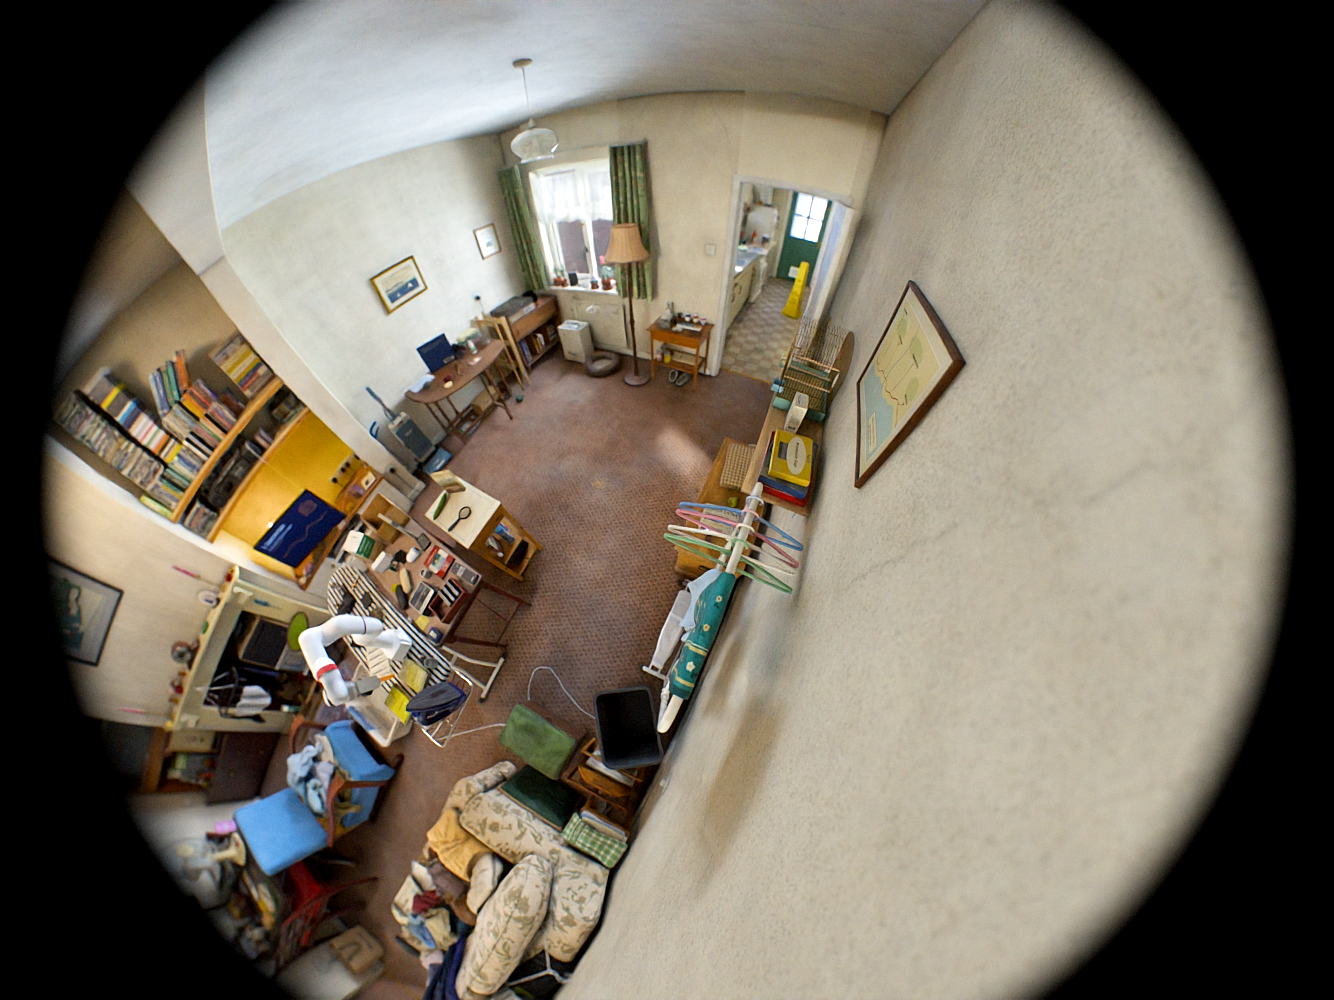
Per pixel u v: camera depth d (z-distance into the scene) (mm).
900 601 314
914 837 108
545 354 3561
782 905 149
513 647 1746
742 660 992
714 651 1700
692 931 202
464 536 1416
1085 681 62
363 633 759
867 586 415
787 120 1033
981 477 231
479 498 1546
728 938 151
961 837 76
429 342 2055
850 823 176
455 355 2327
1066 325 116
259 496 1084
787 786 320
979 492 229
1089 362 96
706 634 548
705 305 2572
